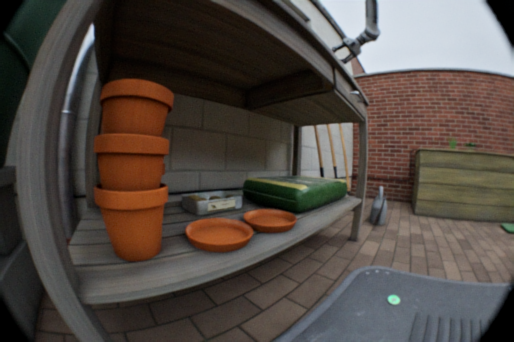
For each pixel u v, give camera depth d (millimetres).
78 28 89
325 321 150
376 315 135
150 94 230
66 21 69
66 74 110
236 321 375
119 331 222
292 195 617
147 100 234
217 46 485
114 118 212
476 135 909
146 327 278
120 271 197
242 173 1017
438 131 1408
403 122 1814
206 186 865
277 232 442
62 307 74
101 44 250
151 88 230
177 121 742
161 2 252
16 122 198
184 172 783
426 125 1546
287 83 690
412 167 1739
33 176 80
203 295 478
